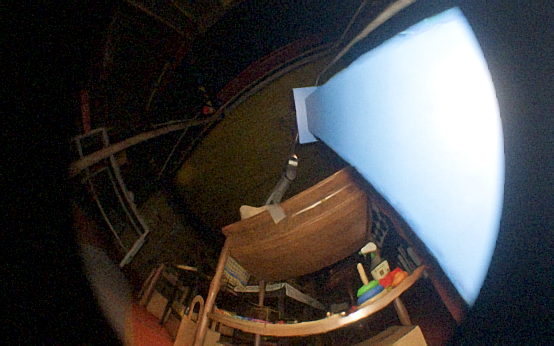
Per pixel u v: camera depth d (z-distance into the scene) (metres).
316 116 0.255
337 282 0.565
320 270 5.499
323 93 0.180
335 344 0.612
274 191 0.626
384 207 0.260
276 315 0.366
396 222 0.200
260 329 0.156
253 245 0.453
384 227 2.355
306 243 0.447
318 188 0.479
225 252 0.468
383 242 2.471
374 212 2.933
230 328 0.484
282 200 3.235
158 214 1.960
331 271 0.671
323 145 2.611
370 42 1.378
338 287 0.610
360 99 0.086
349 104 0.108
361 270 0.220
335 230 0.425
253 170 2.732
